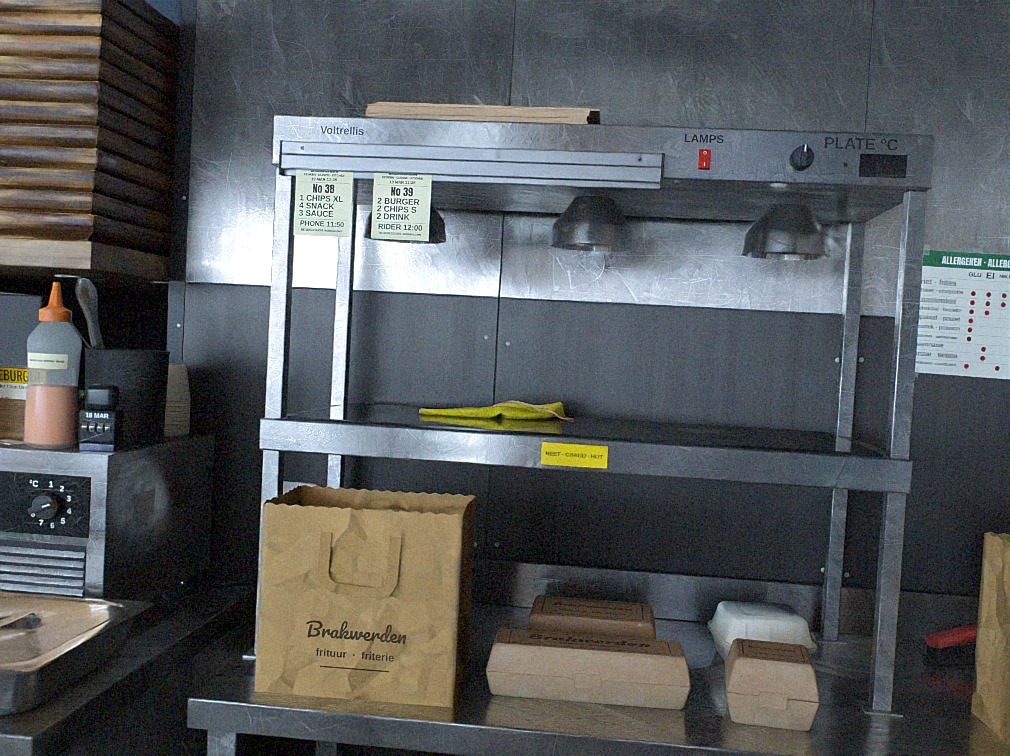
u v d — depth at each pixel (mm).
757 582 1770
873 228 1754
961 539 1756
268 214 1871
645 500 1813
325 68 1850
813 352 1772
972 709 1392
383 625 1308
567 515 1829
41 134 1638
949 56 1731
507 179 1377
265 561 1315
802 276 1770
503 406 1618
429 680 1305
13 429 1626
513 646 1351
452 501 1466
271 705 1277
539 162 1360
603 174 1351
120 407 1611
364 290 1859
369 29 1838
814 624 1762
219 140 1876
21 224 1646
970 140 1732
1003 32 1720
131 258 1750
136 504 1574
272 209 1870
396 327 1852
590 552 1827
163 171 1877
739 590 1774
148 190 1811
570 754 1236
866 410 1766
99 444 1515
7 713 1192
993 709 1329
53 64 1631
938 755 1231
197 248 1888
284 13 1855
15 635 1352
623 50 1790
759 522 1792
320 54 1850
